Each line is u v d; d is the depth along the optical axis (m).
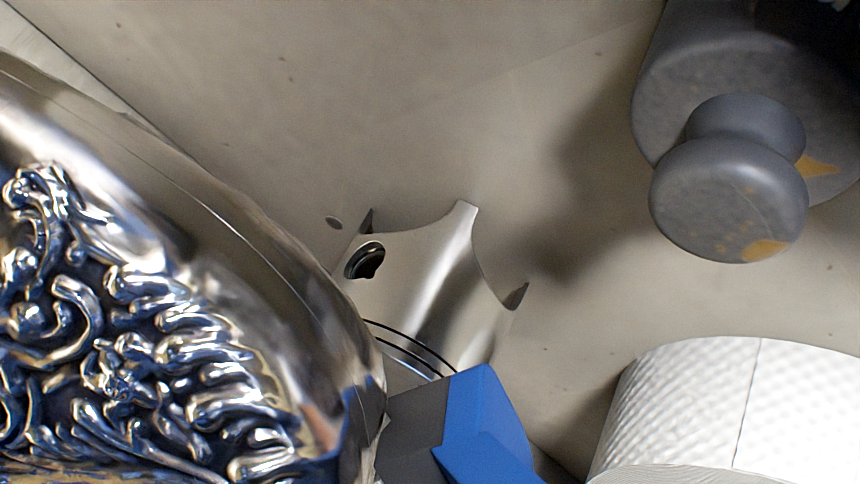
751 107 0.165
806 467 0.252
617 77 0.223
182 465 0.091
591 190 0.261
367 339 0.109
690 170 0.157
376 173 0.300
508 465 0.092
